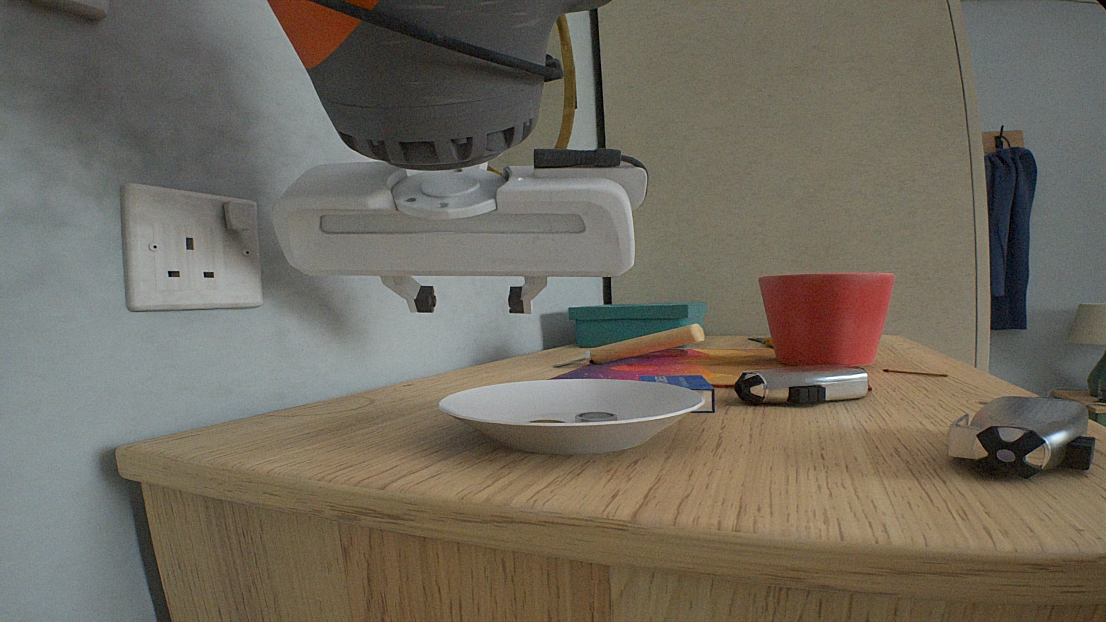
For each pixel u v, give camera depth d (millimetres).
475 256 333
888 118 829
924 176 820
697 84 932
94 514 270
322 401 389
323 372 423
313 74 233
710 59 920
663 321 715
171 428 314
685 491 189
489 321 653
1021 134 1894
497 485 201
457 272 344
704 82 928
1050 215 1903
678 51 938
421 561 212
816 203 883
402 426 303
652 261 991
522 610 198
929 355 546
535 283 358
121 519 283
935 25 784
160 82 303
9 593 226
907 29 801
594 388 322
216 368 342
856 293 445
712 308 960
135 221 288
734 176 926
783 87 882
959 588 134
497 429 229
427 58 211
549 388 325
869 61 829
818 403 330
